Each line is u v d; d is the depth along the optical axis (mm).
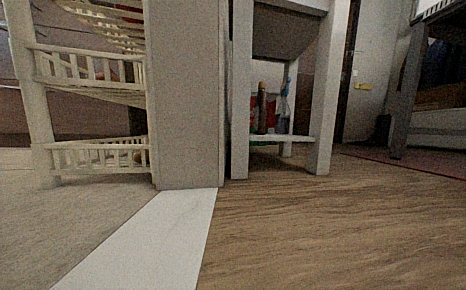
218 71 262
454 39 651
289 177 374
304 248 148
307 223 188
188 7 235
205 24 245
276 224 184
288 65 598
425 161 651
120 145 280
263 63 1330
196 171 281
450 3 490
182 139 266
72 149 266
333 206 234
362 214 213
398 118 662
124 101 406
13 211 194
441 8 511
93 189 268
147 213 199
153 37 231
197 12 239
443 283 117
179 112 257
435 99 1267
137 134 740
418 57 595
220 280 114
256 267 126
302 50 521
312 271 124
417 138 1239
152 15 227
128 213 197
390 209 230
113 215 192
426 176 422
